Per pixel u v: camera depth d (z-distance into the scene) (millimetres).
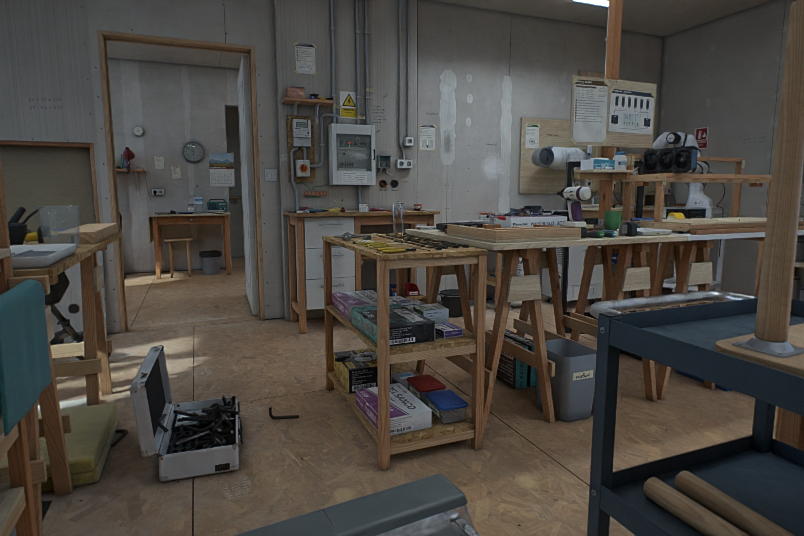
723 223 2412
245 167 4119
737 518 735
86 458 1714
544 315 4110
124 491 1691
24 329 1035
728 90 4544
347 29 3834
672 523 755
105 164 3438
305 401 2420
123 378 2721
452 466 1844
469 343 1898
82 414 2049
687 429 2131
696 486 800
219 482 1744
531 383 2599
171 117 6222
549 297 4599
